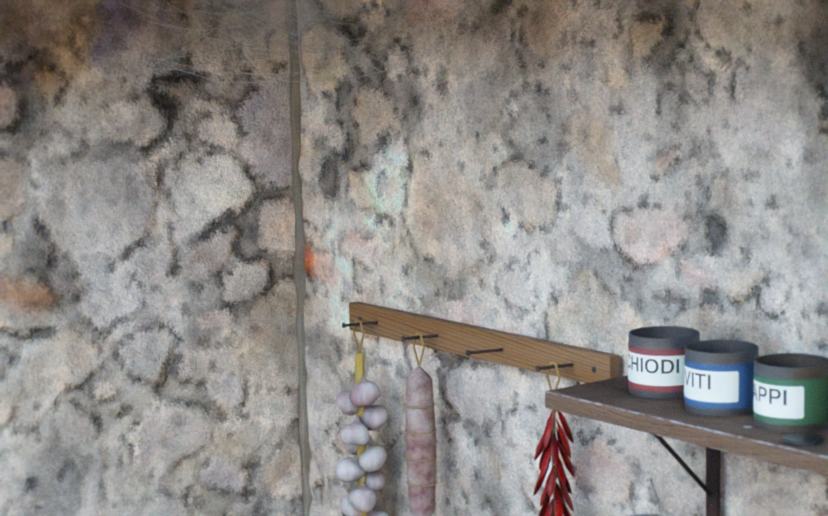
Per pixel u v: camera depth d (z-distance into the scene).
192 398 3.804
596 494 3.309
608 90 3.191
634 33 3.133
